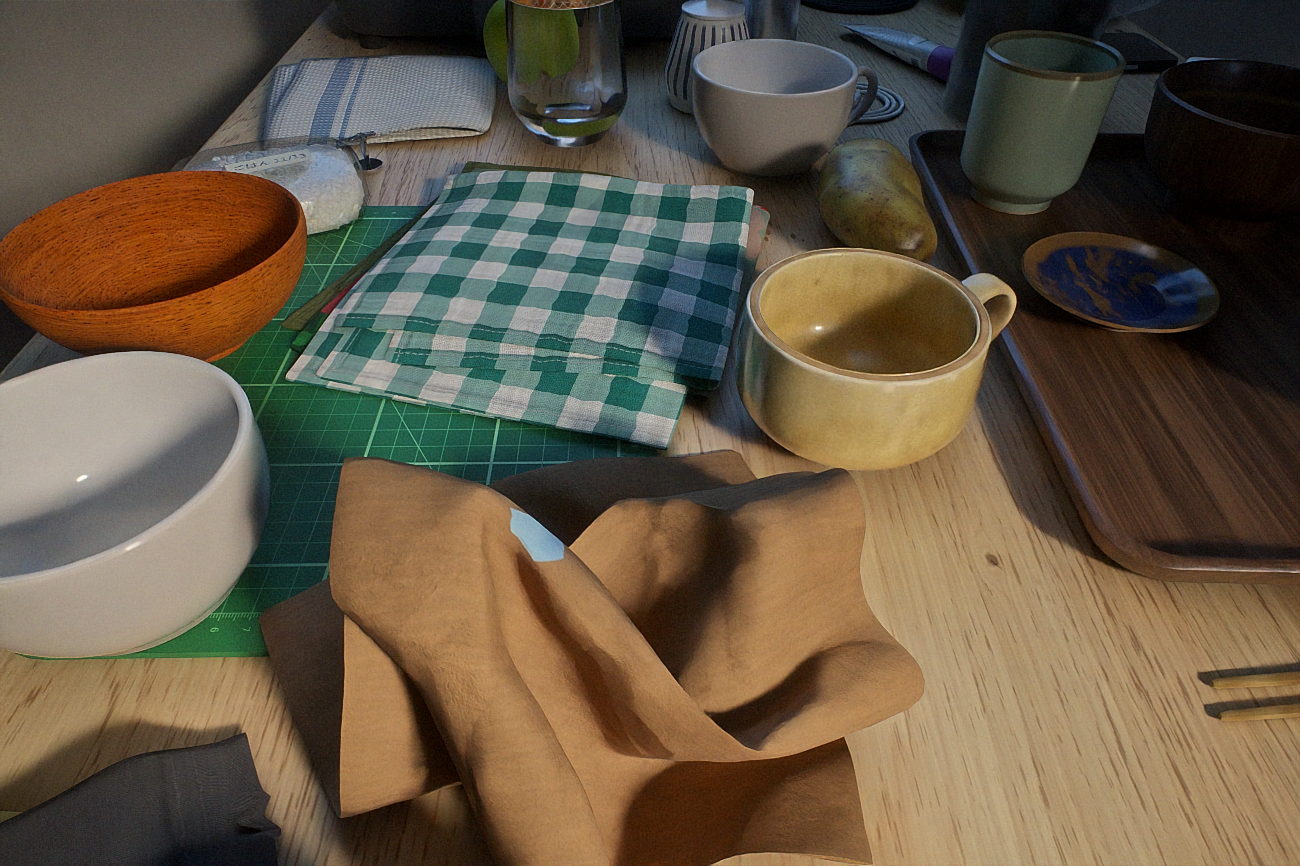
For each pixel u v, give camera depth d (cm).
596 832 18.8
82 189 106.6
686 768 24.1
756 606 21.7
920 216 41.2
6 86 98.0
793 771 22.7
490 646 18.6
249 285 33.4
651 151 55.6
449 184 48.2
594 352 36.4
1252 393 36.7
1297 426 35.1
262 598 28.2
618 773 23.6
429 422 34.9
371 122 56.3
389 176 52.4
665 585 24.0
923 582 29.4
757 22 61.7
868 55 70.1
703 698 21.7
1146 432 34.7
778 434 31.5
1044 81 42.7
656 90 63.7
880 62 68.9
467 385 35.9
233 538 25.1
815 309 36.6
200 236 40.7
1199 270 41.4
